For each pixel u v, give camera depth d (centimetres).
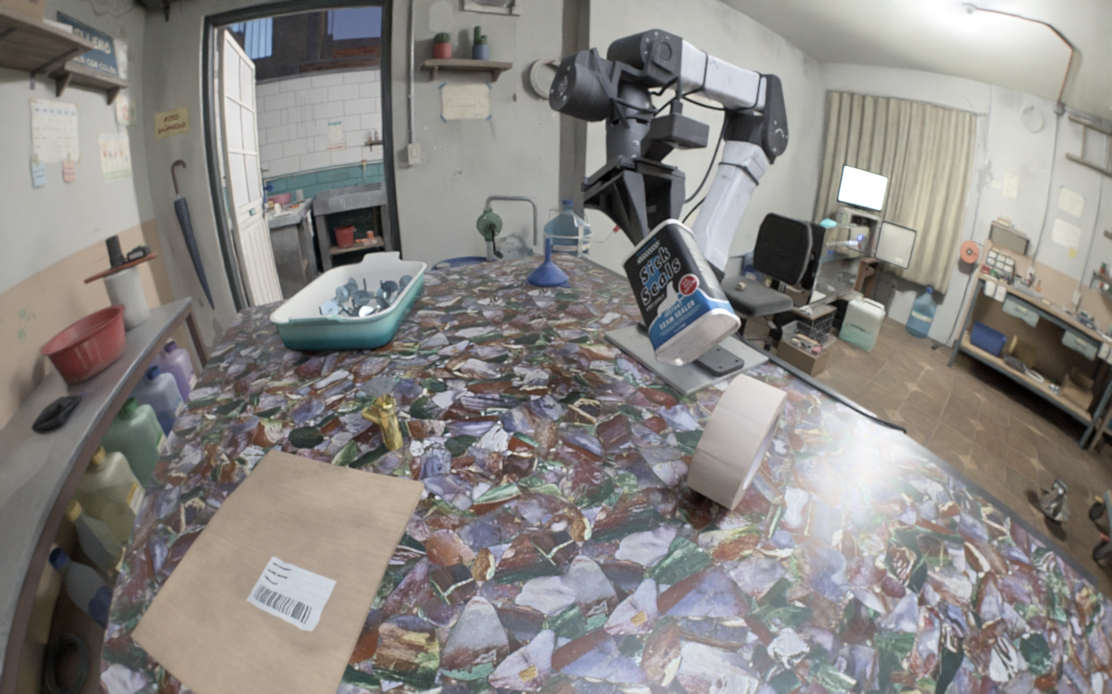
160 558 21.8
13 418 27.6
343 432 42.8
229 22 104.1
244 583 22.8
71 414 35.7
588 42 186.6
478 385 53.3
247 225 176.7
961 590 20.3
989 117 172.8
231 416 42.8
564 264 106.0
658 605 26.0
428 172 189.5
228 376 51.5
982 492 30.1
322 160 386.8
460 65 161.5
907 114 244.1
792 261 213.1
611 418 47.6
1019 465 125.1
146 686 11.0
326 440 41.2
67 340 47.1
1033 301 154.4
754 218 345.9
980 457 139.2
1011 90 142.3
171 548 23.2
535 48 185.1
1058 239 145.6
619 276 98.8
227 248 149.6
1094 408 123.8
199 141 118.4
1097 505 66.7
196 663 14.9
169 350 82.2
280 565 25.3
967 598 19.3
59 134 41.2
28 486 19.2
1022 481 114.4
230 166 144.2
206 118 117.3
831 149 330.9
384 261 82.8
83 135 54.4
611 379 55.4
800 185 369.4
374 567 27.1
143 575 19.3
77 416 35.8
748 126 49.5
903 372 226.5
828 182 347.6
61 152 44.5
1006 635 13.9
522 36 178.3
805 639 21.5
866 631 20.6
